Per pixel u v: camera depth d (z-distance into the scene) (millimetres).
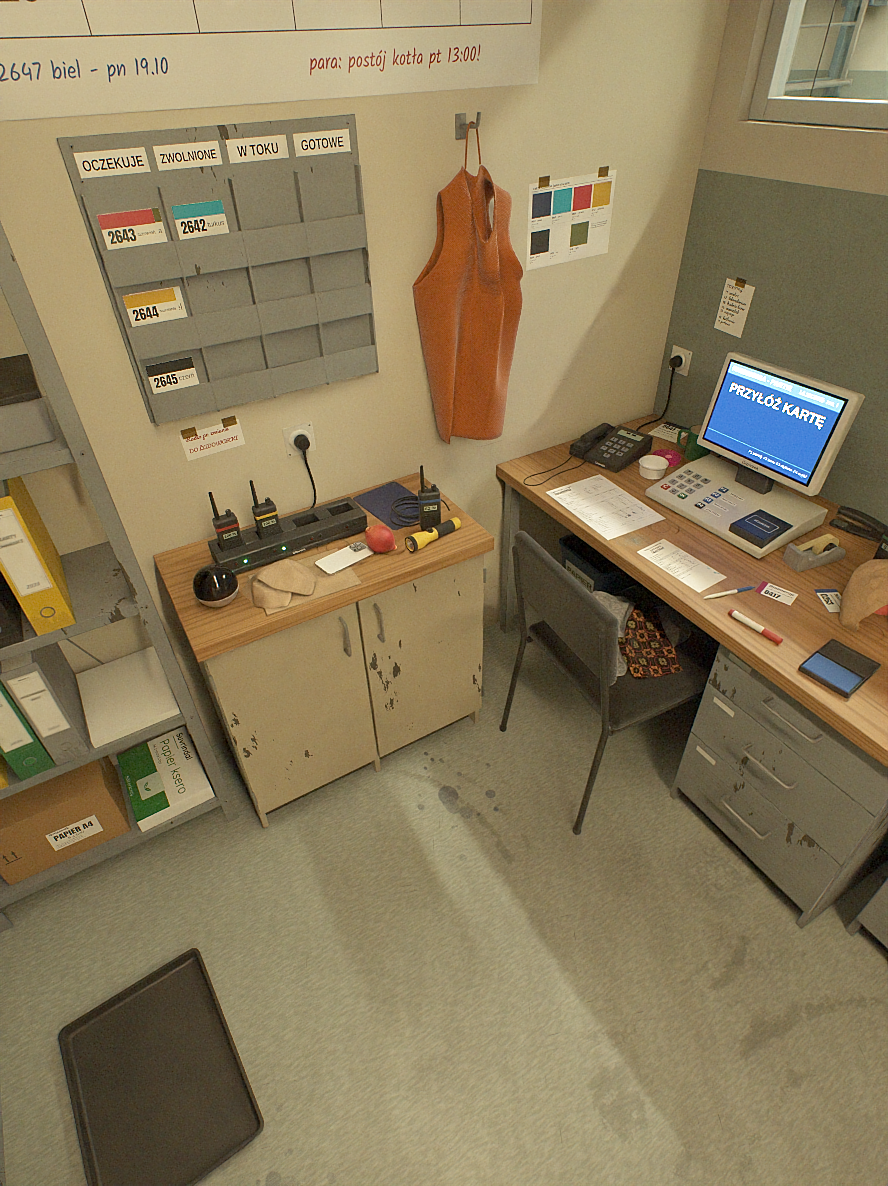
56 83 1186
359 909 1820
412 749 2225
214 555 1658
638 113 1791
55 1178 1407
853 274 1716
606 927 1765
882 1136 1421
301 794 1986
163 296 1443
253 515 1682
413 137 1536
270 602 1563
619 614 1962
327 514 1778
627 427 2370
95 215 1311
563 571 1603
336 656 1744
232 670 1590
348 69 1398
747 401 1832
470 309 1773
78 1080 1535
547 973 1683
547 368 2108
